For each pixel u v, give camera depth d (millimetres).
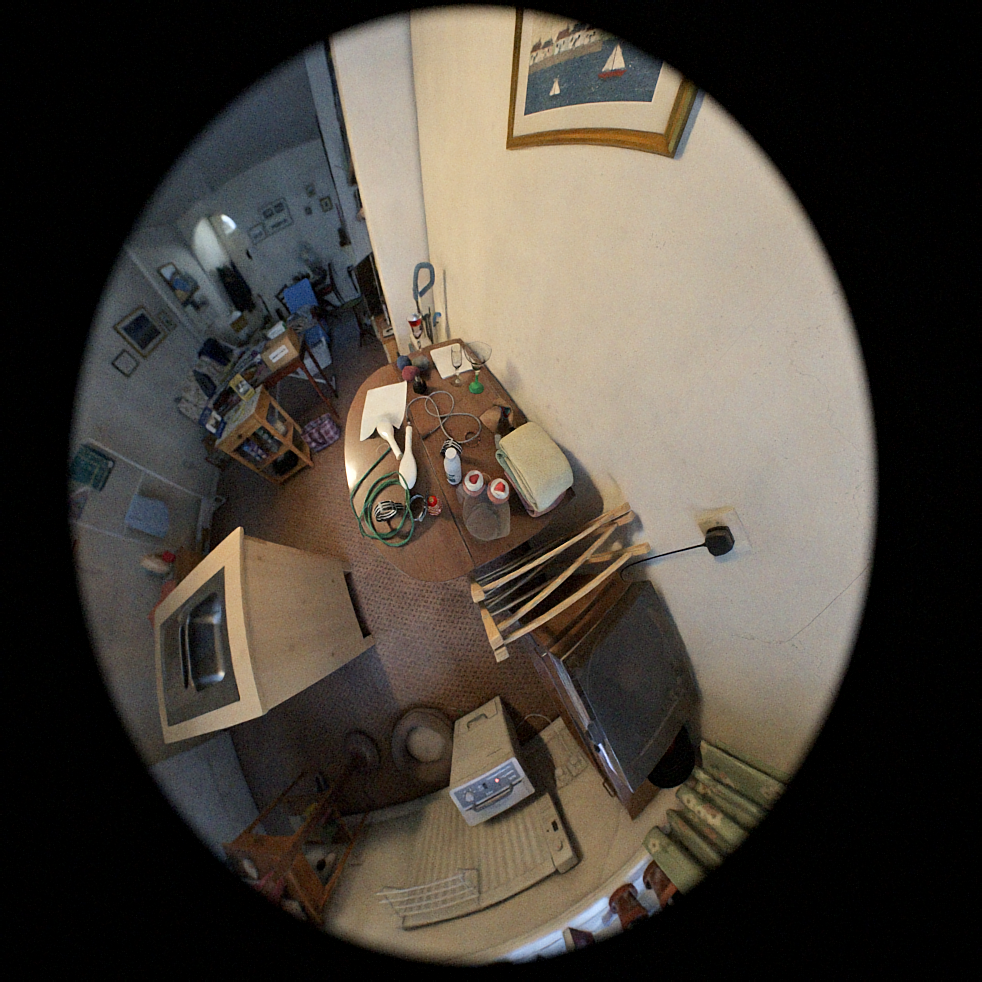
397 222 639
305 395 1848
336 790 393
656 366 253
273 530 1213
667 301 183
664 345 222
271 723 628
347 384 1879
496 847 256
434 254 807
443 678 931
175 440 816
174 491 766
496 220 387
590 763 465
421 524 560
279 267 1784
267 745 542
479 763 480
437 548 534
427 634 1032
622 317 270
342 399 1783
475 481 536
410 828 409
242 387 772
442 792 606
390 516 562
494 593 1139
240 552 406
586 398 451
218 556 382
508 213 343
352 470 625
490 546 539
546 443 513
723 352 137
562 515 780
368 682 884
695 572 274
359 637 870
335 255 2254
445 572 510
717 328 132
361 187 434
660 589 383
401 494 594
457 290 795
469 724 736
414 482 581
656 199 106
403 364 785
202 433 1155
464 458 648
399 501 585
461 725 751
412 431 690
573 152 140
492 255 487
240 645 293
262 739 550
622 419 373
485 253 507
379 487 596
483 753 523
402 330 1175
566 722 712
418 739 740
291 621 511
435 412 727
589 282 291
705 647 248
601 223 199
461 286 746
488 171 291
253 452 1026
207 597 324
